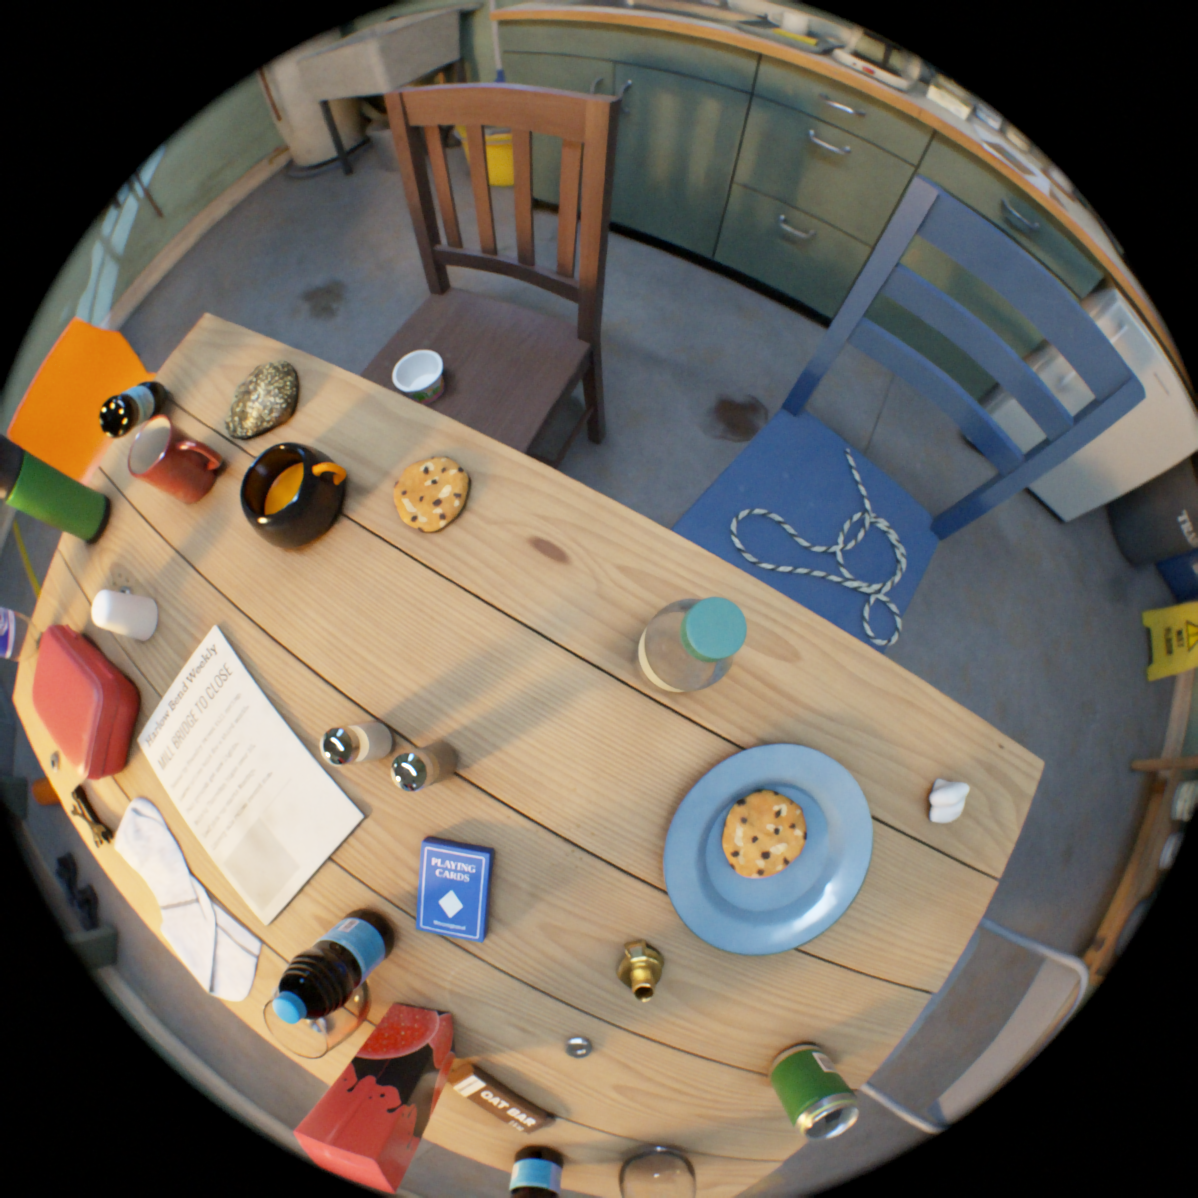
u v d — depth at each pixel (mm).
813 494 801
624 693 445
